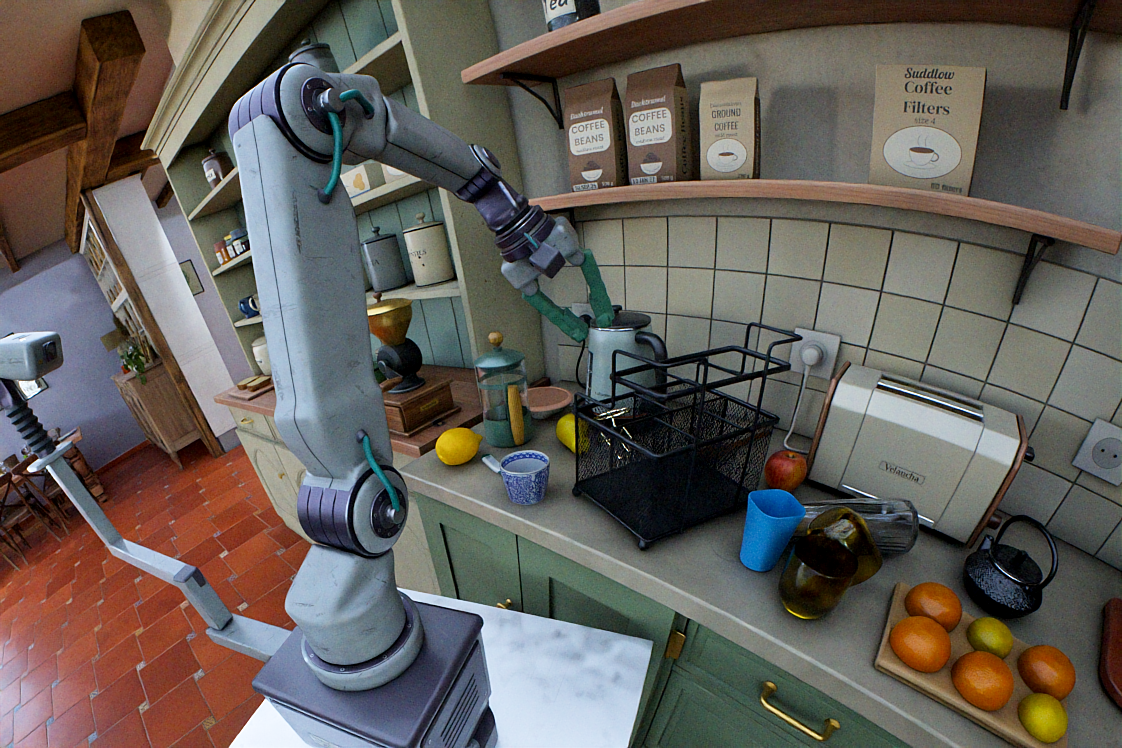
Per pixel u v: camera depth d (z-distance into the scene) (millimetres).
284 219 219
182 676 2044
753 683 557
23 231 2772
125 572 2983
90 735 1940
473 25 501
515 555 828
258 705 1797
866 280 435
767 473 593
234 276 1791
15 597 3410
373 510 345
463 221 758
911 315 411
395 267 1067
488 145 680
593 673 607
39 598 3201
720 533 579
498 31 527
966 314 342
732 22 271
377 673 404
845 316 497
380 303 881
